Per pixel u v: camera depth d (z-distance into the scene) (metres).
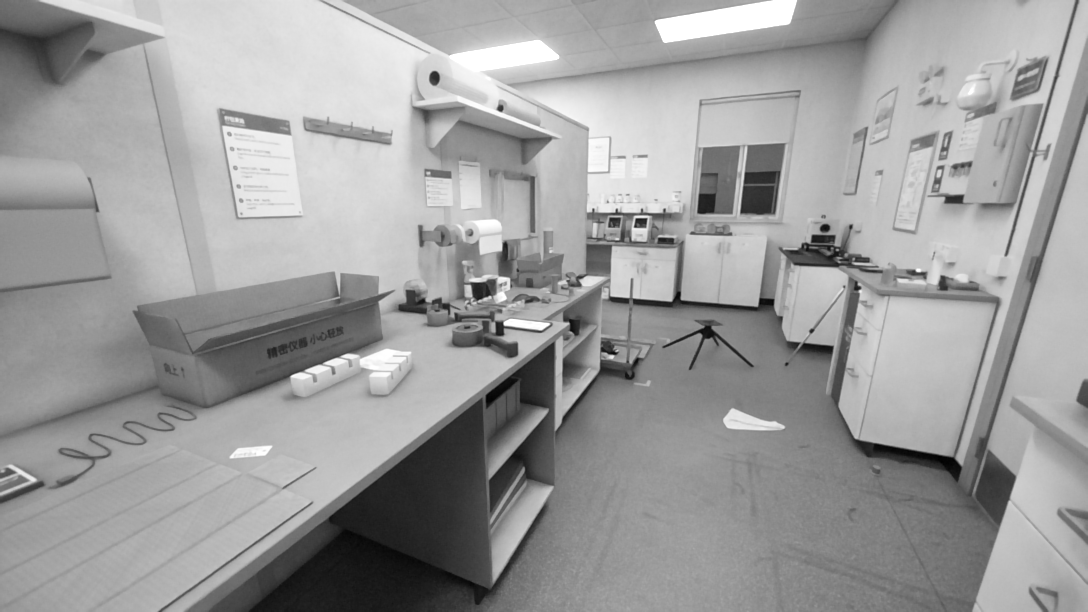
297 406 0.987
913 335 2.019
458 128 2.168
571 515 1.818
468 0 3.631
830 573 1.530
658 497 1.926
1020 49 1.922
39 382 0.911
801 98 4.855
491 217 2.554
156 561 0.556
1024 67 1.861
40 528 0.614
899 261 3.010
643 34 4.384
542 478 1.861
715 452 2.270
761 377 3.233
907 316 2.012
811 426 2.528
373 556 1.611
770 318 4.858
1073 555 0.684
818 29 4.273
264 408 0.978
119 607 0.493
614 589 1.470
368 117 1.640
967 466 1.951
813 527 1.746
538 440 1.822
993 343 1.883
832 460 2.196
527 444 1.851
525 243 3.017
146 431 0.881
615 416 2.654
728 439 2.393
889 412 2.134
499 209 2.632
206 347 0.943
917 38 3.131
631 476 2.074
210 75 1.143
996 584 0.849
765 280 5.446
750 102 5.093
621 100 5.648
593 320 3.047
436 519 1.397
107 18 0.778
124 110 0.992
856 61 4.584
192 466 0.757
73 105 0.916
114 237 0.998
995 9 2.157
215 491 0.691
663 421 2.592
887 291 2.013
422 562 1.583
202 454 0.800
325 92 1.461
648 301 5.487
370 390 1.069
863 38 4.501
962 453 2.021
